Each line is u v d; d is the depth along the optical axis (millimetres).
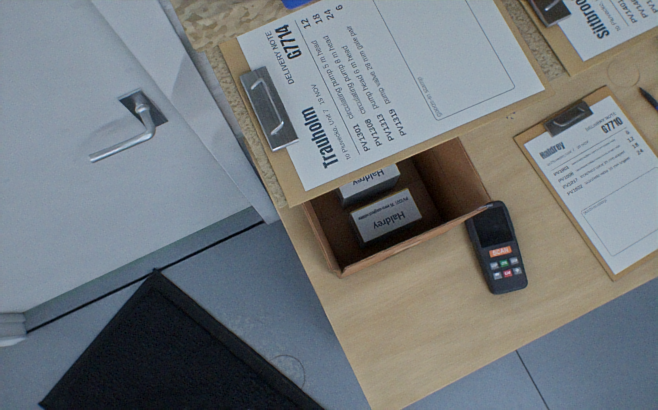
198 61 711
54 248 1363
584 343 1789
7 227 1111
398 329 933
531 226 973
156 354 1775
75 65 722
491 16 599
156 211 1463
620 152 999
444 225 717
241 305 1823
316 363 1778
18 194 996
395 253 916
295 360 1781
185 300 1826
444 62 587
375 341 928
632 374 1766
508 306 941
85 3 625
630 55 1051
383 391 909
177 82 709
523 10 607
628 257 954
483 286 949
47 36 646
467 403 1748
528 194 987
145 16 557
